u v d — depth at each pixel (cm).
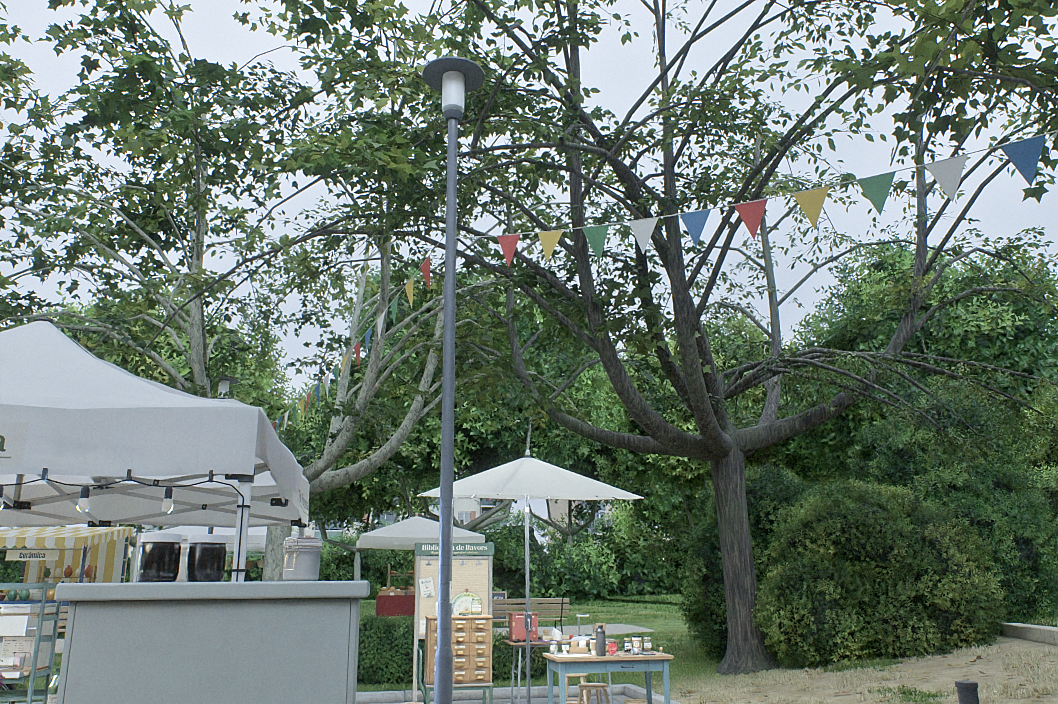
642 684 1072.7
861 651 1106.4
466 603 934.7
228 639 150.7
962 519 1177.9
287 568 170.0
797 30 985.3
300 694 150.3
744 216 541.5
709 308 1536.9
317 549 172.3
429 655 724.8
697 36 929.1
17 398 374.6
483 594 942.0
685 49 943.5
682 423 3242.3
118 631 148.0
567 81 771.9
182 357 2661.0
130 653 147.4
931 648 1009.8
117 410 365.6
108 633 147.6
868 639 1036.8
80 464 357.2
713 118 923.3
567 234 1697.7
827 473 3048.8
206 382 1228.2
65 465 356.3
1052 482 1683.3
